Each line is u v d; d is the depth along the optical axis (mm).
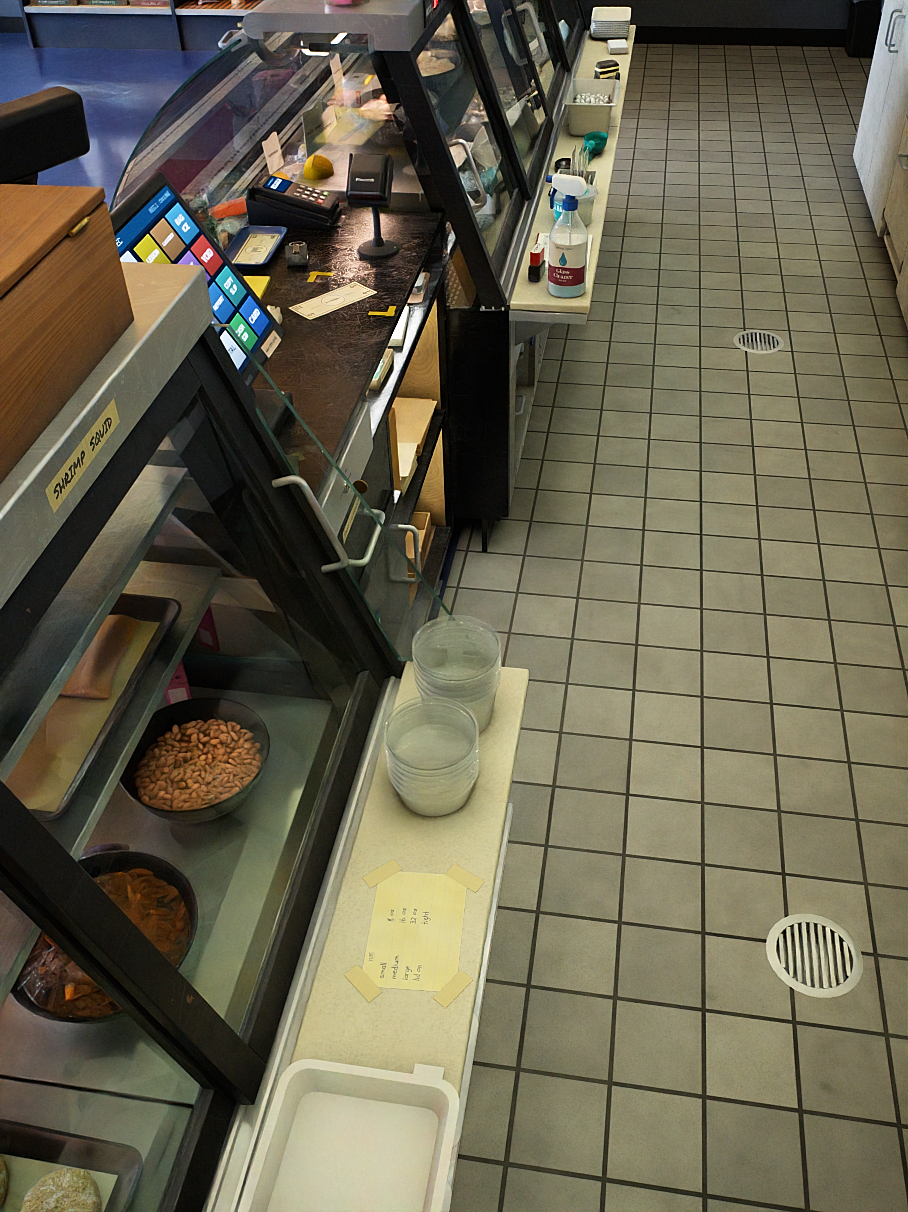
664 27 6689
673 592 2776
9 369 899
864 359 3671
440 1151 1019
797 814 2234
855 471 3168
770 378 3588
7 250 925
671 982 1957
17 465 921
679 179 4983
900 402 3454
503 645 2640
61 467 954
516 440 3042
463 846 1318
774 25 6588
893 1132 1749
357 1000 1169
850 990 1937
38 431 952
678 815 2239
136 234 1472
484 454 2715
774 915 2056
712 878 2122
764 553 2888
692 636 2649
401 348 2108
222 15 6731
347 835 1355
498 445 2691
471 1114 1786
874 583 2784
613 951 2006
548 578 2829
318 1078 1086
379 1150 1043
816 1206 1668
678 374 3622
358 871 1294
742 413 3426
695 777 2314
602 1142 1748
